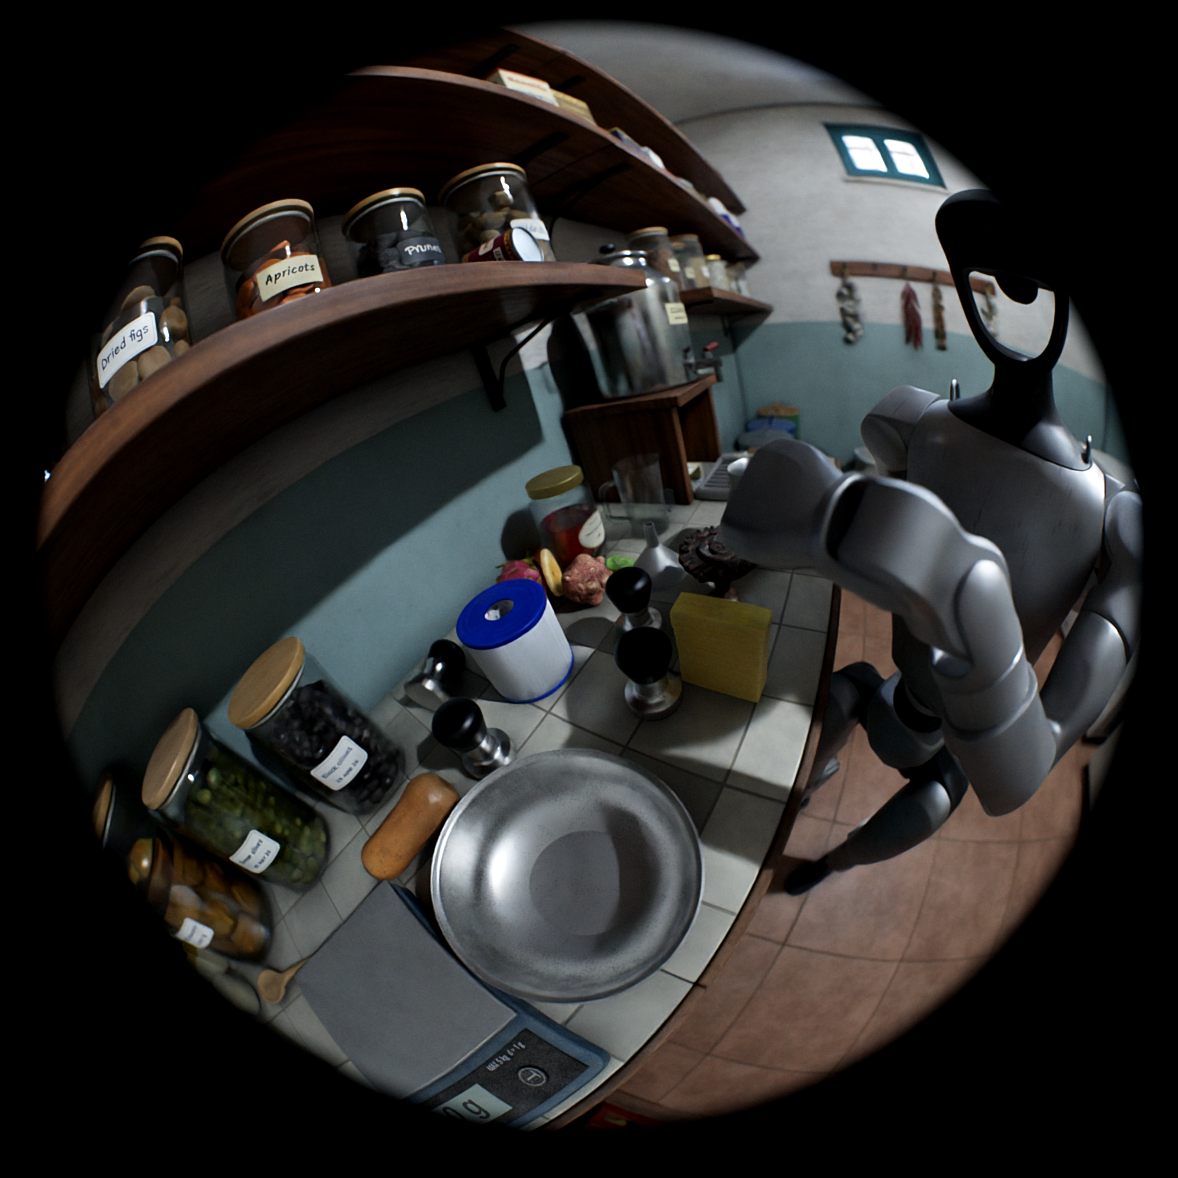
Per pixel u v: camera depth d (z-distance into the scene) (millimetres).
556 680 390
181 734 154
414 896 207
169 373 64
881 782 748
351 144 106
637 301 483
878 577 112
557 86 204
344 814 300
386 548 447
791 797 223
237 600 282
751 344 1587
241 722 192
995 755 79
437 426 478
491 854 232
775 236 1082
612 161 324
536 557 663
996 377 111
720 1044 276
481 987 123
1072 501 66
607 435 659
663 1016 106
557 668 388
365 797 285
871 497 121
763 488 197
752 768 257
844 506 155
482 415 539
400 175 214
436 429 478
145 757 143
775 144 641
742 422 1858
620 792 253
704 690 339
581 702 373
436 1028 85
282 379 163
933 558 96
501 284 218
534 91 170
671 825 215
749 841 208
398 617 475
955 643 98
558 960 152
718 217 648
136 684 153
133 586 158
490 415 551
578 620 485
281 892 197
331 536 379
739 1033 292
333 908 195
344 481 382
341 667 405
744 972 464
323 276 176
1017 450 107
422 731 391
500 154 247
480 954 136
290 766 240
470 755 309
